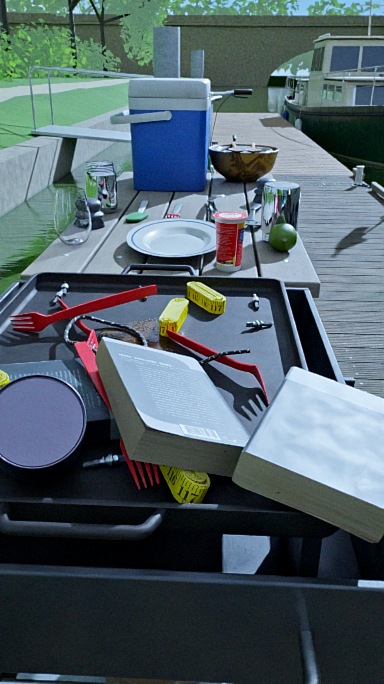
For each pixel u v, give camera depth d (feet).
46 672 1.488
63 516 1.433
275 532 1.422
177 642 1.417
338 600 1.328
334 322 9.165
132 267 3.089
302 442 1.446
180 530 1.436
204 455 1.504
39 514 1.434
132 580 1.335
